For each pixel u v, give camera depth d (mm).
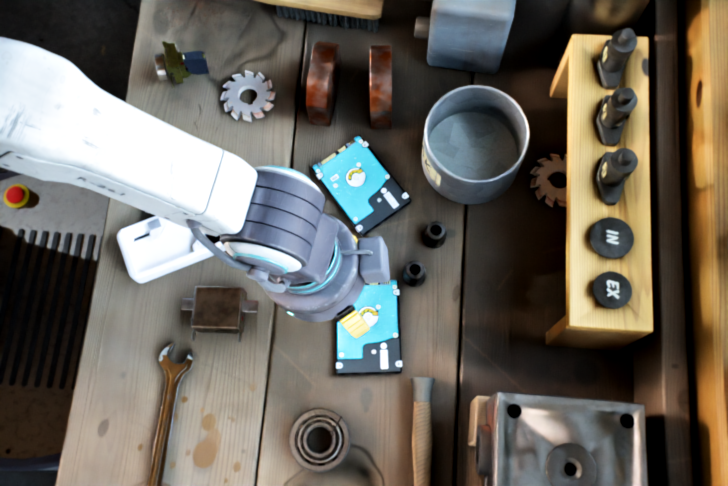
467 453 845
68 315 1523
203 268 908
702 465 748
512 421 721
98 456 855
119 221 926
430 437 831
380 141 945
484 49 909
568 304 769
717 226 763
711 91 801
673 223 809
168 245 899
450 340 878
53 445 1459
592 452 712
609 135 804
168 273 908
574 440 716
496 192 896
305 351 879
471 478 838
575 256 779
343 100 961
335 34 986
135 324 892
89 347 887
